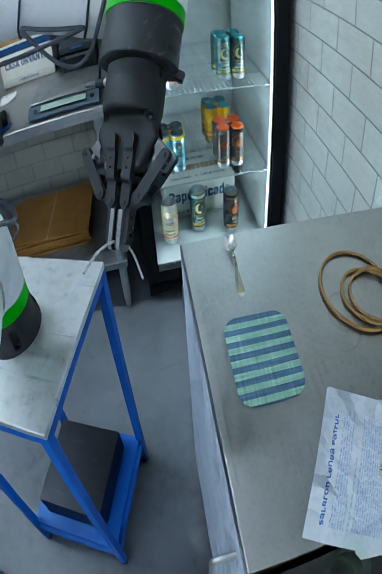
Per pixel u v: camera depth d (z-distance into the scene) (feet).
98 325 6.395
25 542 4.248
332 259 2.528
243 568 1.537
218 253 2.650
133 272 7.078
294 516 1.570
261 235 2.728
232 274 2.520
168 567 4.048
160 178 1.361
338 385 1.951
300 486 1.653
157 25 1.238
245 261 2.582
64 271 3.032
